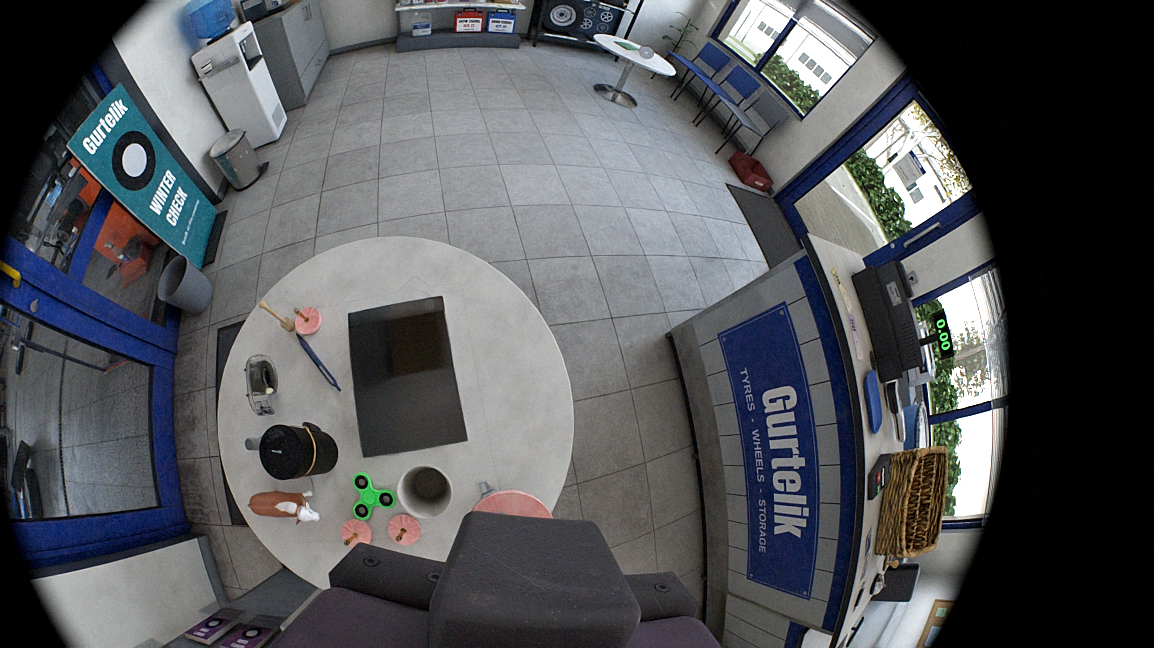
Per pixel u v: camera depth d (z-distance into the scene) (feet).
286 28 2.640
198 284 3.397
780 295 2.278
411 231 4.457
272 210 4.300
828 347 1.778
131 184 1.623
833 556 1.488
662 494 4.065
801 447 2.166
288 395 1.499
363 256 1.713
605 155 5.393
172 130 2.067
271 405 1.473
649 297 4.703
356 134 4.857
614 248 4.821
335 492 1.432
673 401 4.381
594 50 7.201
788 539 2.186
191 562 2.469
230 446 1.383
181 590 2.002
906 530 0.808
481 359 1.665
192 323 3.708
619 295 4.630
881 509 1.225
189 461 3.267
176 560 2.184
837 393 1.708
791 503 2.235
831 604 1.276
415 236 4.445
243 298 3.926
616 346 4.440
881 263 3.258
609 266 4.724
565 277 4.574
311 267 1.662
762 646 2.047
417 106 5.201
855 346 1.461
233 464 1.364
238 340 1.514
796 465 2.221
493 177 4.865
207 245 3.949
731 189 5.928
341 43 5.431
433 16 5.345
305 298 1.620
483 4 4.649
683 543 3.935
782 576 2.137
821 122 3.204
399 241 1.757
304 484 1.415
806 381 2.090
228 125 3.528
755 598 2.492
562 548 0.173
